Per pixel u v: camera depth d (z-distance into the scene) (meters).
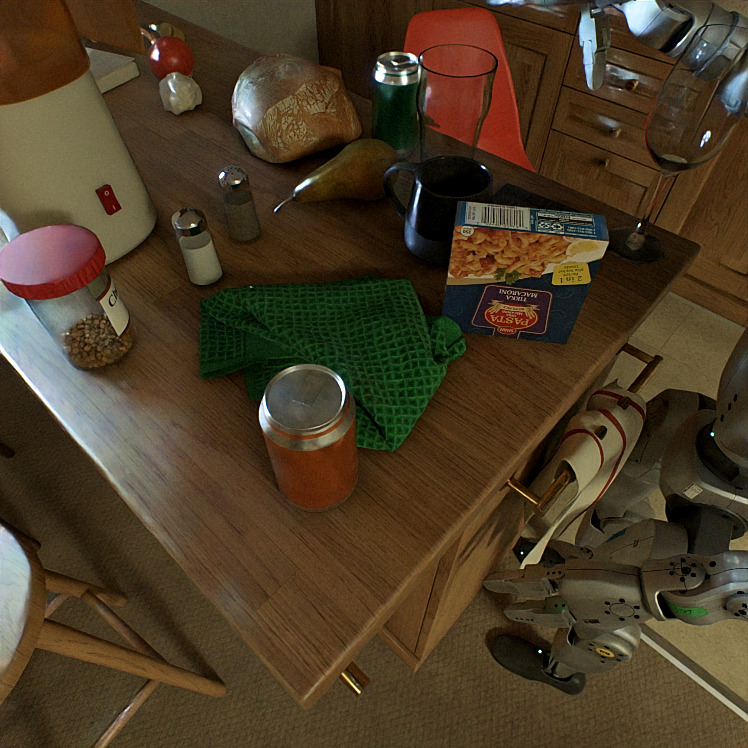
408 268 0.623
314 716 1.146
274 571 0.405
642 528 0.698
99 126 0.544
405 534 0.424
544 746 1.117
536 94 1.829
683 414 0.783
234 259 0.630
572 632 1.042
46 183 0.527
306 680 0.360
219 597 0.393
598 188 1.864
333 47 2.320
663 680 1.194
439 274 0.617
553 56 1.711
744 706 1.162
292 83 0.717
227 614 0.386
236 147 0.789
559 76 1.734
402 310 0.530
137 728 1.130
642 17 0.588
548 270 0.482
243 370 0.526
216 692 1.135
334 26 2.257
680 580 0.519
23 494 1.460
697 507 0.672
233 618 0.384
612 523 1.023
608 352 0.547
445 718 1.146
